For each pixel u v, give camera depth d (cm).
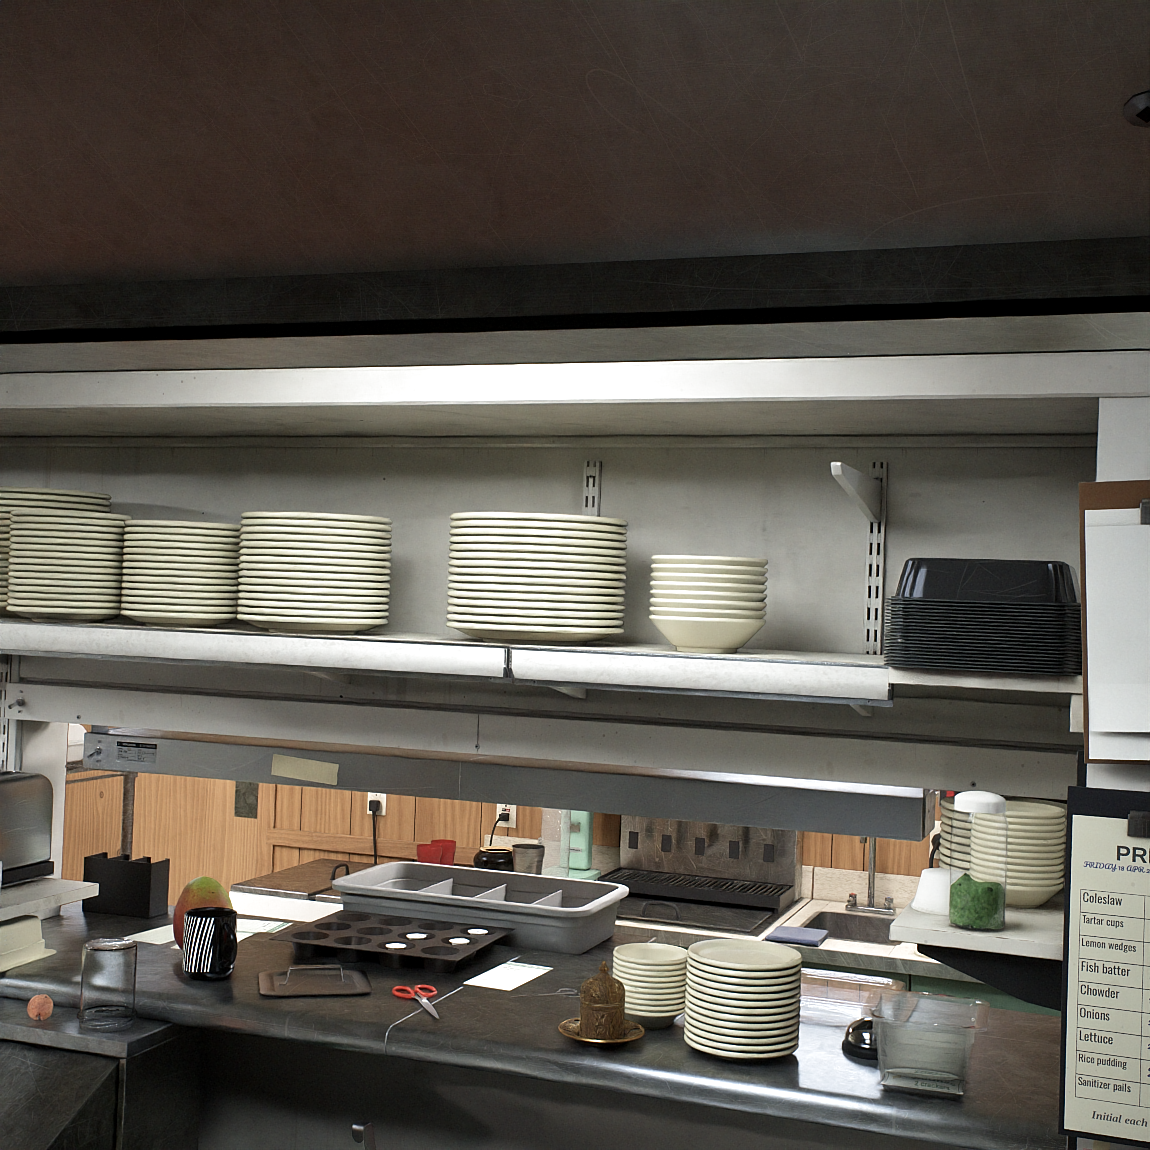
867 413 203.3
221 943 248.1
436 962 258.0
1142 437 174.8
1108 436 176.0
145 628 230.5
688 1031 218.3
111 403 223.2
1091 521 174.7
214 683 266.9
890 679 186.0
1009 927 184.2
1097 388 175.7
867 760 223.0
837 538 230.8
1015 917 190.3
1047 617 178.7
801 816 234.8
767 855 476.1
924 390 182.5
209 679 267.3
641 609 241.4
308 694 260.4
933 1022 239.8
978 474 223.8
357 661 218.2
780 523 233.9
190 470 271.2
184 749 273.9
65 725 293.1
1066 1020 174.4
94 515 238.1
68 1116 219.6
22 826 269.5
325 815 554.7
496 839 528.7
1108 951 173.0
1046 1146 192.9
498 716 243.6
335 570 223.8
